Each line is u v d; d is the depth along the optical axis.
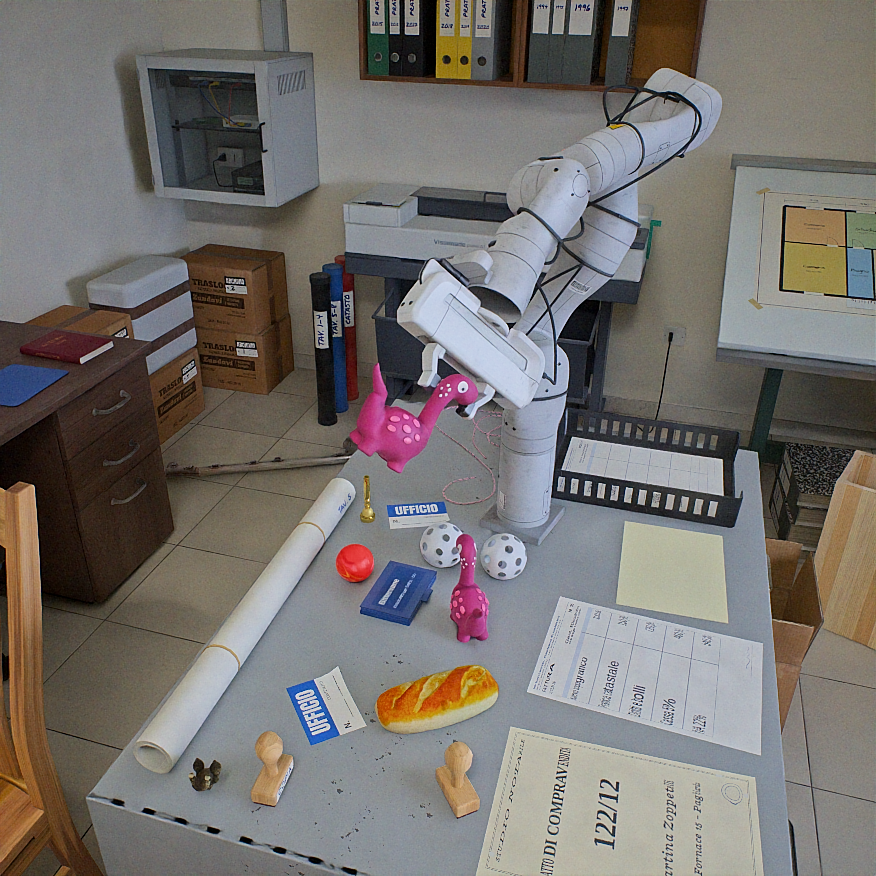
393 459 0.928
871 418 3.482
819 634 2.514
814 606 1.998
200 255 3.783
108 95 3.335
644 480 1.578
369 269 3.223
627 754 1.029
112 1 3.276
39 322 3.031
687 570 1.351
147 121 3.330
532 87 2.951
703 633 1.222
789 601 2.211
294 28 3.428
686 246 3.378
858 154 3.055
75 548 2.456
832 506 2.367
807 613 2.032
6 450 2.349
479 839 0.924
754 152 3.150
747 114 3.099
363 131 3.542
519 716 1.079
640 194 3.337
